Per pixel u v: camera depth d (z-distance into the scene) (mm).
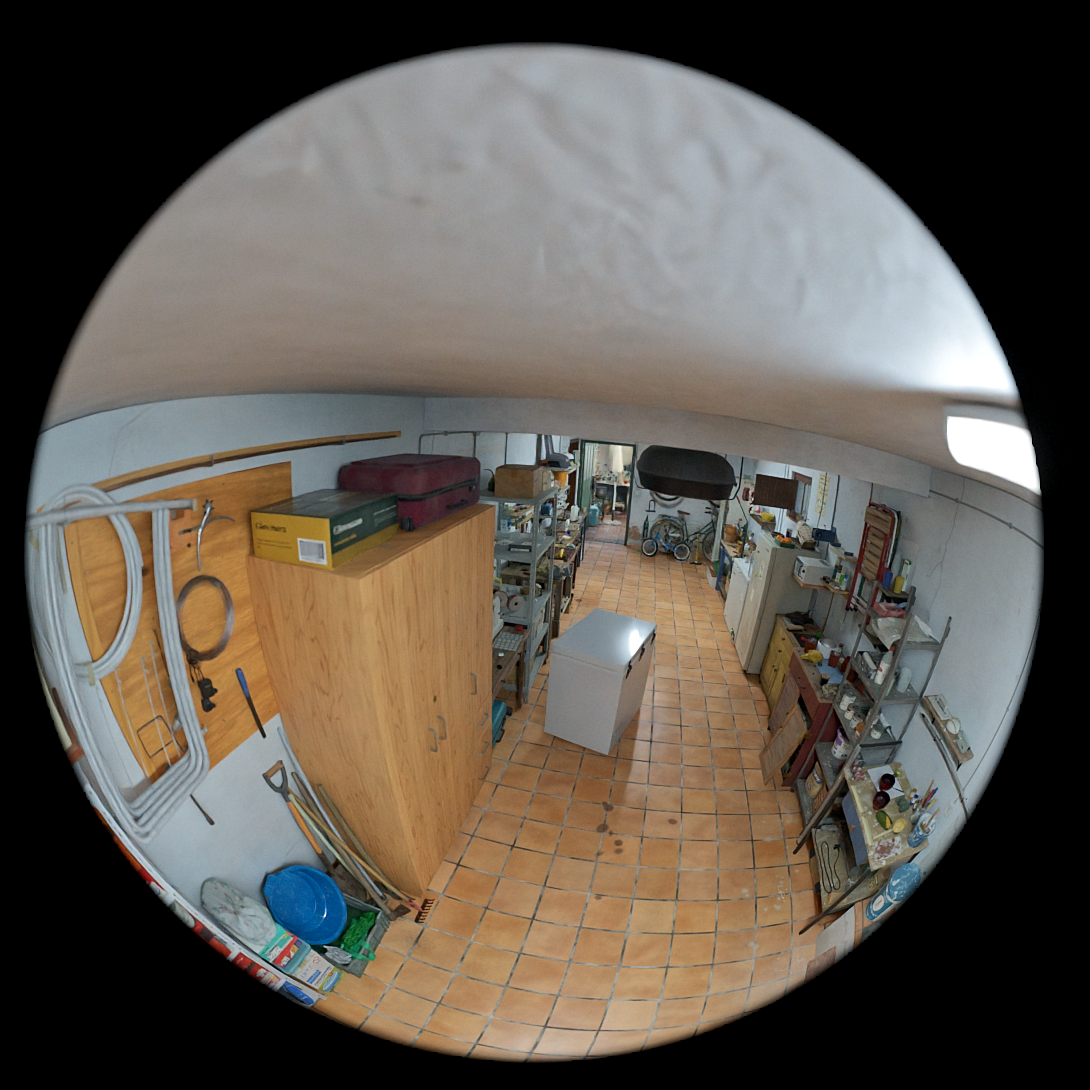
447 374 1135
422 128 95
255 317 342
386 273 286
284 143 74
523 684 3802
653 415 2214
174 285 176
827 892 1279
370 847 1683
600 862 2121
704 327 412
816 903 1403
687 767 2945
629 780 2844
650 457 3010
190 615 1075
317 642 1322
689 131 86
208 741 1109
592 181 146
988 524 1151
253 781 1335
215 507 1158
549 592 4180
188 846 852
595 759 3077
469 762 2348
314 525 1223
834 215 107
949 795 938
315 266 241
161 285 162
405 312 426
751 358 526
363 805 1556
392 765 1452
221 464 1170
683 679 4189
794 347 399
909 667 1867
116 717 680
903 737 1701
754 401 1106
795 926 1300
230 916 700
